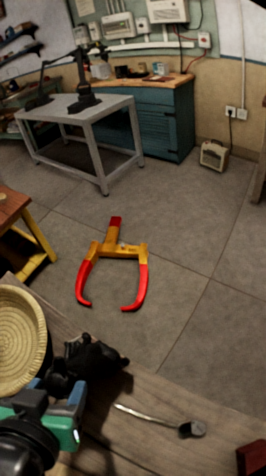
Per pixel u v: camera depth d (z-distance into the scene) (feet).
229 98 5.051
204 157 5.891
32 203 6.391
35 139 8.017
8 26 5.681
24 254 4.465
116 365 1.040
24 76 8.378
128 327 3.755
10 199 3.735
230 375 2.889
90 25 4.916
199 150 6.728
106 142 7.194
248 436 0.803
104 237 5.105
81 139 7.494
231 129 5.740
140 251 4.376
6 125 9.767
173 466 0.786
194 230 4.805
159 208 5.379
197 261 4.325
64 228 5.499
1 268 4.083
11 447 0.310
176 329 3.585
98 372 0.960
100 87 5.593
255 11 2.640
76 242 5.151
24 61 7.603
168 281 4.180
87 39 5.456
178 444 0.881
